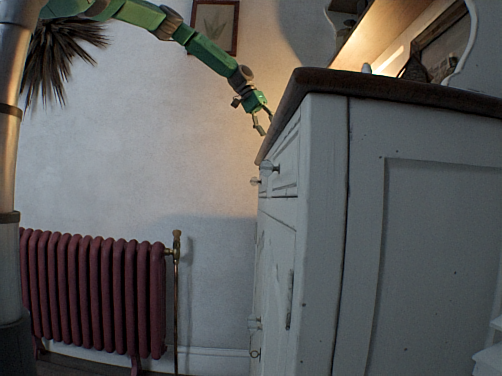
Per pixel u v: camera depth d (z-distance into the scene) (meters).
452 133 0.405
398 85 0.377
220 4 1.617
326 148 0.397
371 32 0.964
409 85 0.377
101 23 1.620
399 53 0.986
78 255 1.426
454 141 0.405
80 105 1.600
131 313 1.380
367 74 0.380
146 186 1.591
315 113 0.398
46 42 1.532
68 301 1.402
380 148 0.402
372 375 0.397
